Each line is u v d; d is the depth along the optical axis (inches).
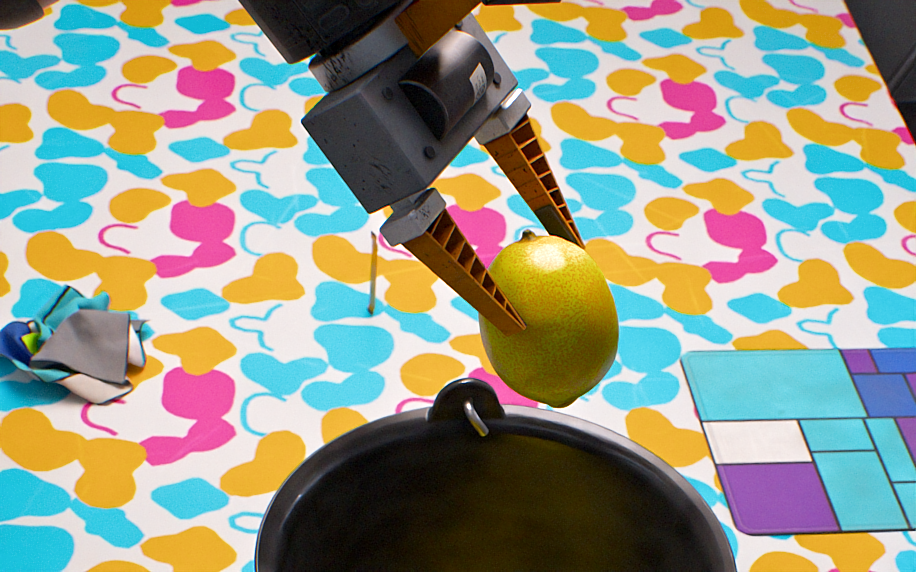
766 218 78.65
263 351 68.52
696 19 91.54
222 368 67.54
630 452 50.08
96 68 82.42
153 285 70.88
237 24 86.64
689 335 71.87
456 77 35.72
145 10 86.77
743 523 63.88
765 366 70.71
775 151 82.84
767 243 77.22
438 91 35.28
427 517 51.88
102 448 63.65
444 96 35.35
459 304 71.90
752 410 68.61
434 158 35.74
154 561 59.84
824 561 62.98
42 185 75.17
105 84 81.48
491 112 37.22
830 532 64.00
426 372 68.54
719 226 77.83
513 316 37.55
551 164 80.17
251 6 35.08
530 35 88.64
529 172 38.68
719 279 74.91
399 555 52.14
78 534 60.42
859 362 71.49
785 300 74.27
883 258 77.24
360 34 35.37
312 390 67.11
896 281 76.06
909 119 127.39
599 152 81.30
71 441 63.76
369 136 35.18
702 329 72.25
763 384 69.86
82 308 66.60
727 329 72.41
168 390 66.31
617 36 89.42
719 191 79.88
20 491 61.66
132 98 80.83
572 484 51.24
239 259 72.69
